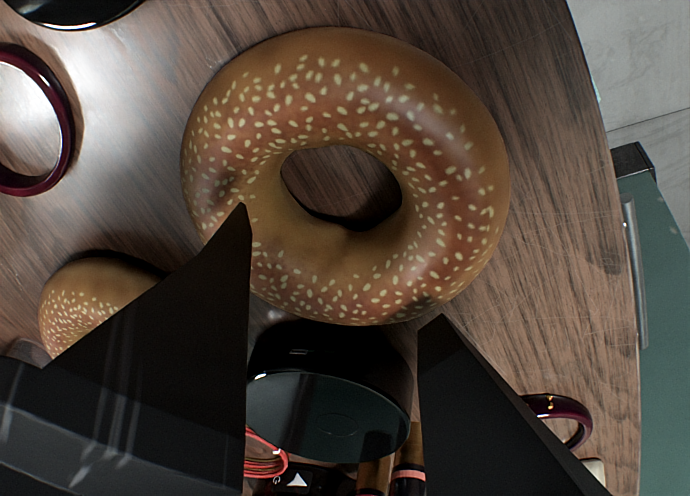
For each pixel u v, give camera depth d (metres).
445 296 0.160
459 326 0.215
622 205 0.245
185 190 0.155
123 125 0.179
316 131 0.133
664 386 0.518
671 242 0.668
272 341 0.224
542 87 0.145
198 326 0.064
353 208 0.186
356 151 0.171
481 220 0.138
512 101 0.150
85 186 0.201
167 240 0.212
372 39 0.125
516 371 0.228
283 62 0.125
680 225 0.968
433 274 0.152
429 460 0.128
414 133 0.126
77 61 0.164
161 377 0.051
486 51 0.141
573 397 0.235
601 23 0.753
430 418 0.134
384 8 0.139
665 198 0.937
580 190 0.164
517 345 0.217
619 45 0.769
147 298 0.061
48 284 0.213
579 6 0.745
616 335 0.204
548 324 0.206
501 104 0.151
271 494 0.305
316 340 0.219
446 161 0.129
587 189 0.163
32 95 0.175
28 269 0.246
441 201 0.137
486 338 0.217
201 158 0.144
